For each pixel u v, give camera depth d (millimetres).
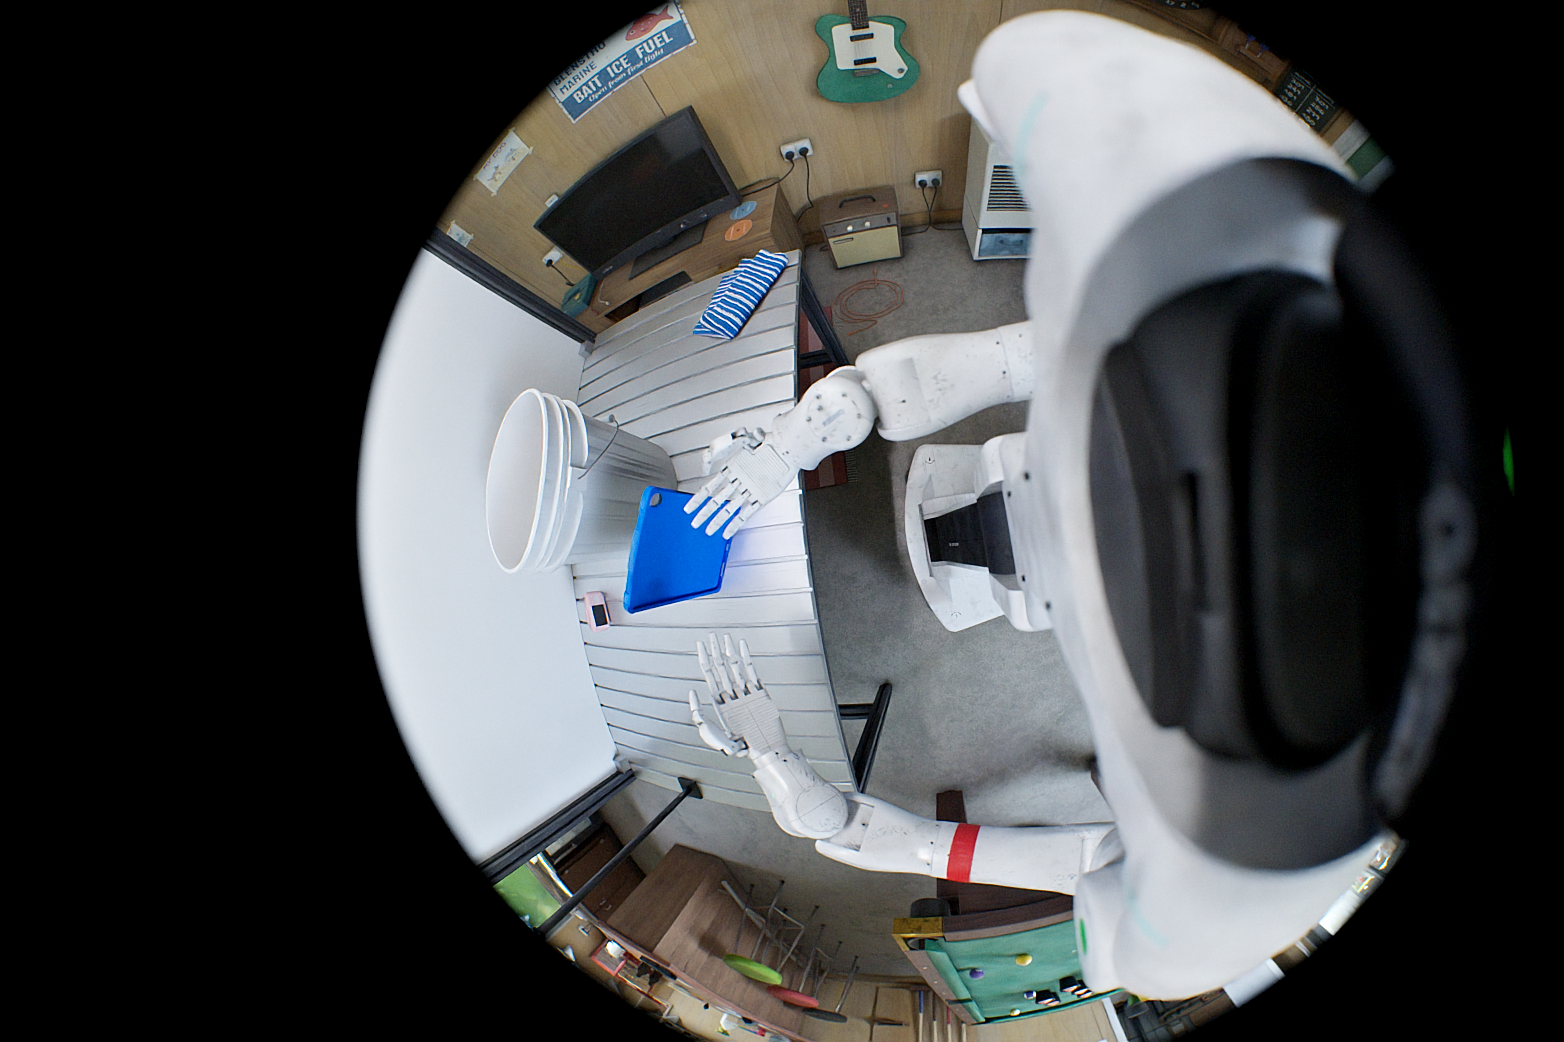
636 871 1106
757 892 1207
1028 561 255
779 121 654
